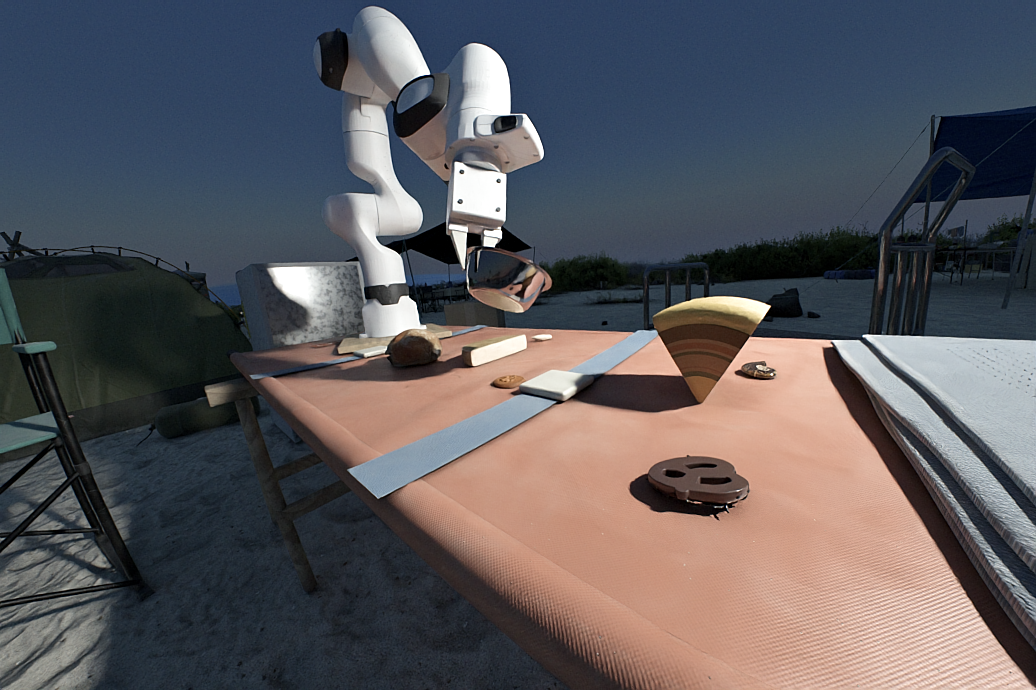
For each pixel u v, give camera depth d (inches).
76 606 22.70
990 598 3.37
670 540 5.32
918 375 9.15
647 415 10.68
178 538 31.98
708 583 4.40
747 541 5.10
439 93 15.09
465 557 5.41
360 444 9.78
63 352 60.95
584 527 5.86
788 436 8.44
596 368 16.63
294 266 52.66
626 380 14.58
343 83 23.70
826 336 53.33
